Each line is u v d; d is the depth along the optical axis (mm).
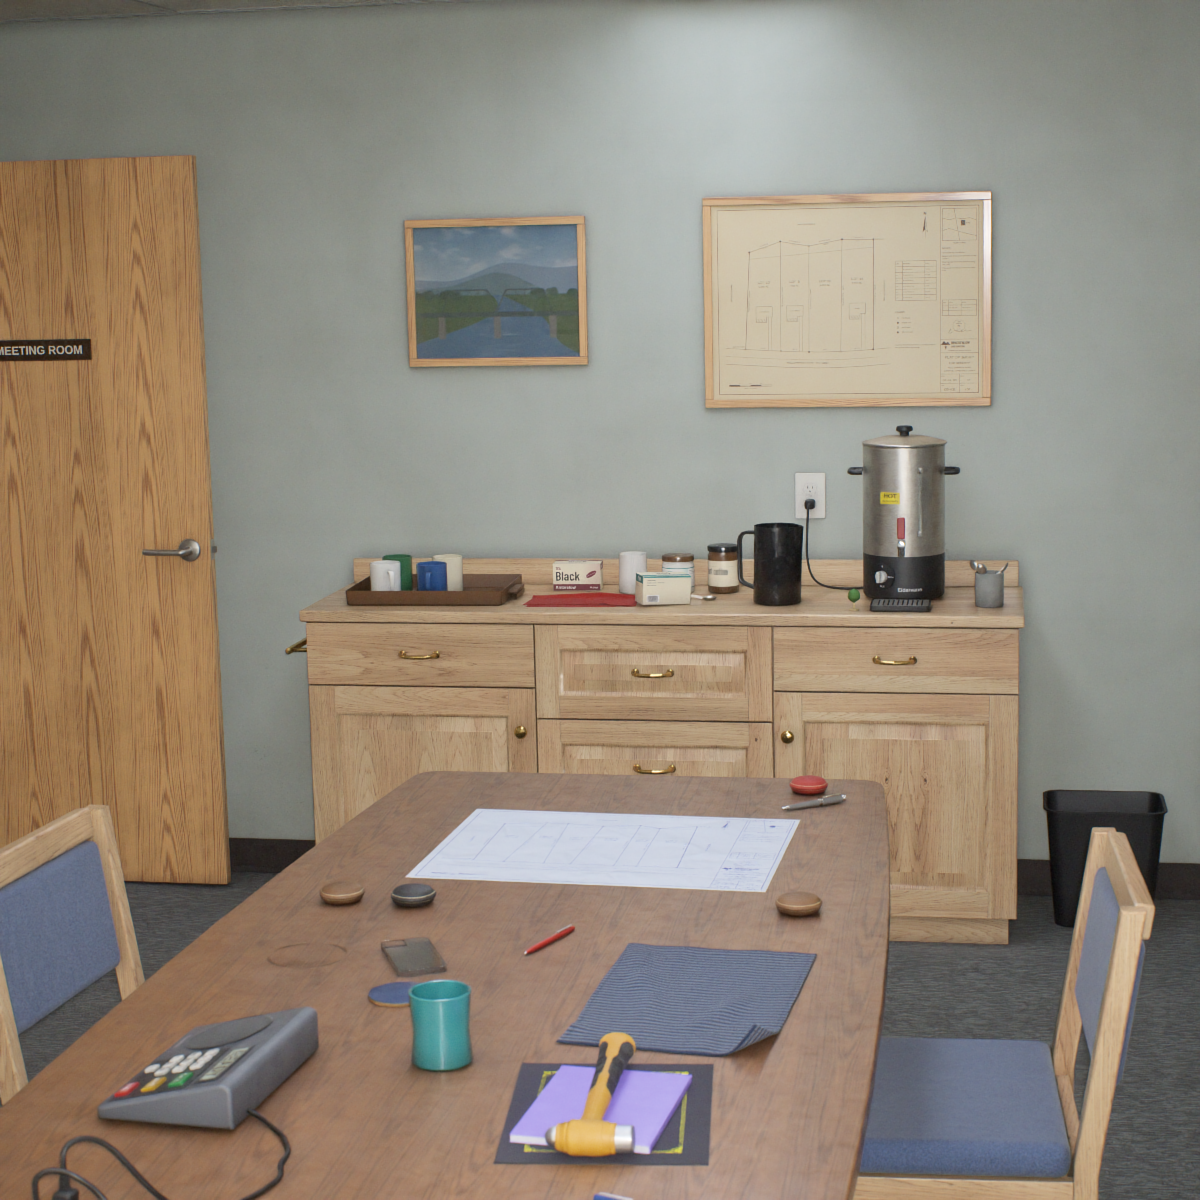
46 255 6087
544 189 5986
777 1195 2449
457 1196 2465
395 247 6084
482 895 3613
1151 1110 4547
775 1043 2916
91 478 6167
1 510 6231
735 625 5570
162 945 5785
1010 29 5706
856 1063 2838
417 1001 2834
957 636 5480
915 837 5581
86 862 3770
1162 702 5912
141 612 6205
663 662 5626
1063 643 5934
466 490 6158
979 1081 3443
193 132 6134
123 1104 2681
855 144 5822
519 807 4175
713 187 5905
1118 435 5821
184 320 6046
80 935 3718
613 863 3780
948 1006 5197
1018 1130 3249
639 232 5959
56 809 6348
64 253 6077
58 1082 2829
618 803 4188
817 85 5815
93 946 3755
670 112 5894
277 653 6334
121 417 6123
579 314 6006
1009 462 5883
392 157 6046
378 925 3464
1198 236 5705
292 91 6066
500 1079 2811
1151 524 5843
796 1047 2900
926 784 5554
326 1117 2698
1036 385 5838
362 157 6061
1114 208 5731
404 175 6048
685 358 5992
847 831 3954
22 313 6126
